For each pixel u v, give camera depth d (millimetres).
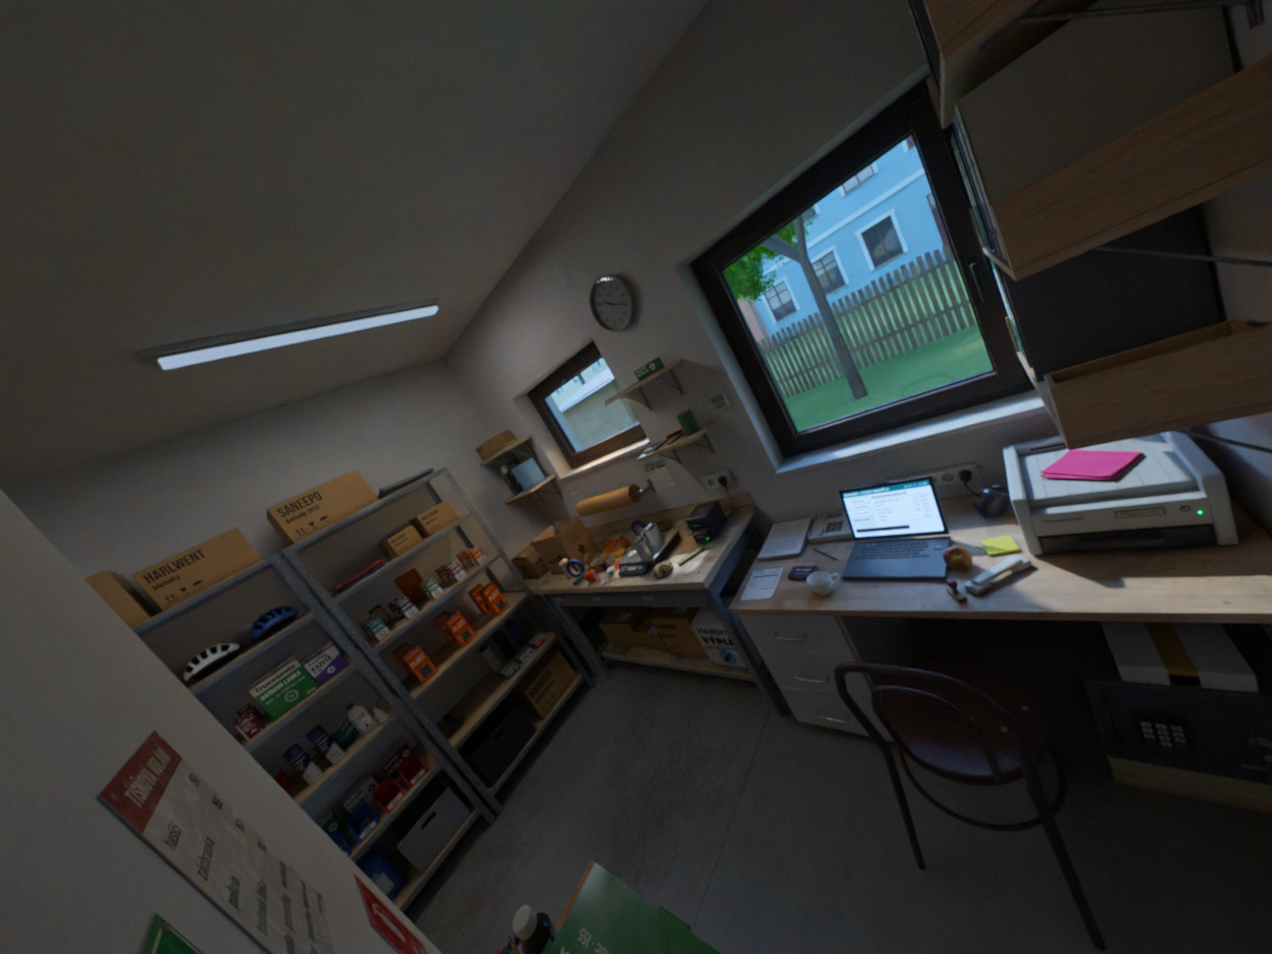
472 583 2902
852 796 1488
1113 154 572
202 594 1699
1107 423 711
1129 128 636
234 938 301
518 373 2725
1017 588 1085
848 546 1631
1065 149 681
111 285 1087
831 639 1454
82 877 228
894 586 1317
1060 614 973
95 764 311
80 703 354
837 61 1181
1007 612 1042
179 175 926
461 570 2503
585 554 2664
